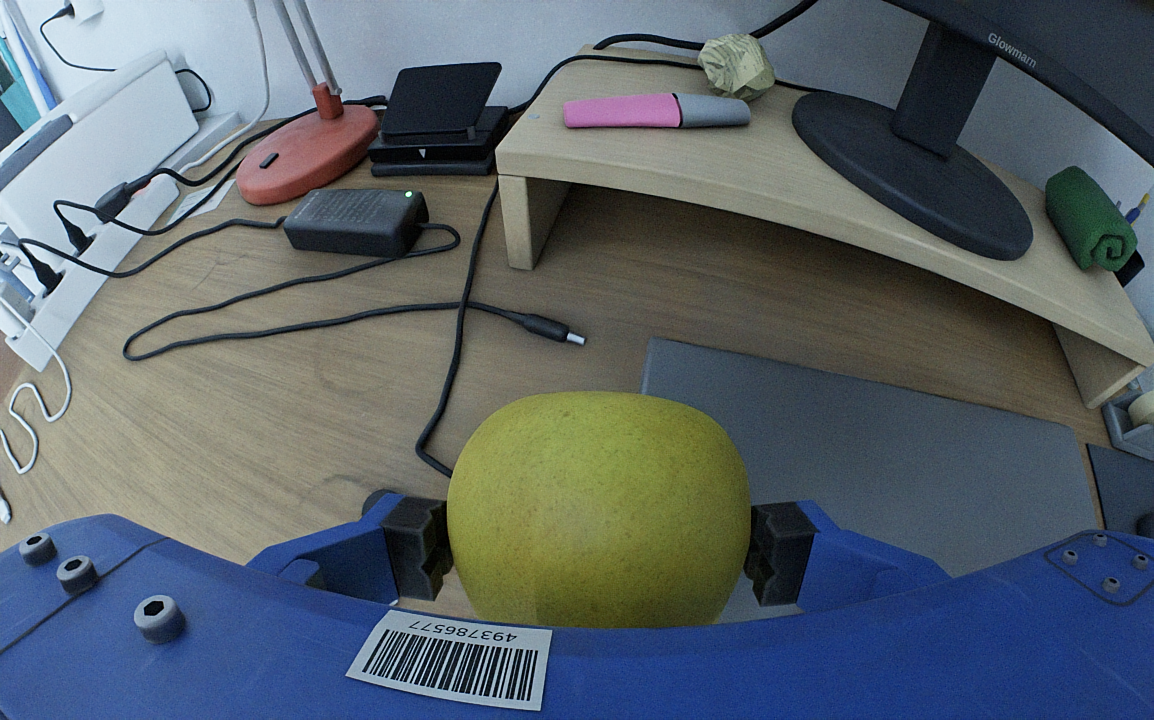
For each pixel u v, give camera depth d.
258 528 0.173
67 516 0.150
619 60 0.276
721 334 0.248
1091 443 0.201
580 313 0.254
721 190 0.194
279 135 0.356
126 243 0.295
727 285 0.270
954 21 0.125
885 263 0.295
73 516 0.152
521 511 0.067
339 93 0.342
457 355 0.230
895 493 0.165
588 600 0.062
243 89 0.442
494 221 0.299
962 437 0.180
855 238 0.192
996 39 0.120
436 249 0.278
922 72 0.184
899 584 0.052
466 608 0.164
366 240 0.262
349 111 0.375
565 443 0.071
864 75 0.312
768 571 0.078
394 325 0.246
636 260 0.279
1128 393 0.191
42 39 0.295
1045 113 0.245
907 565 0.056
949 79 0.178
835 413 0.189
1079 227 0.179
